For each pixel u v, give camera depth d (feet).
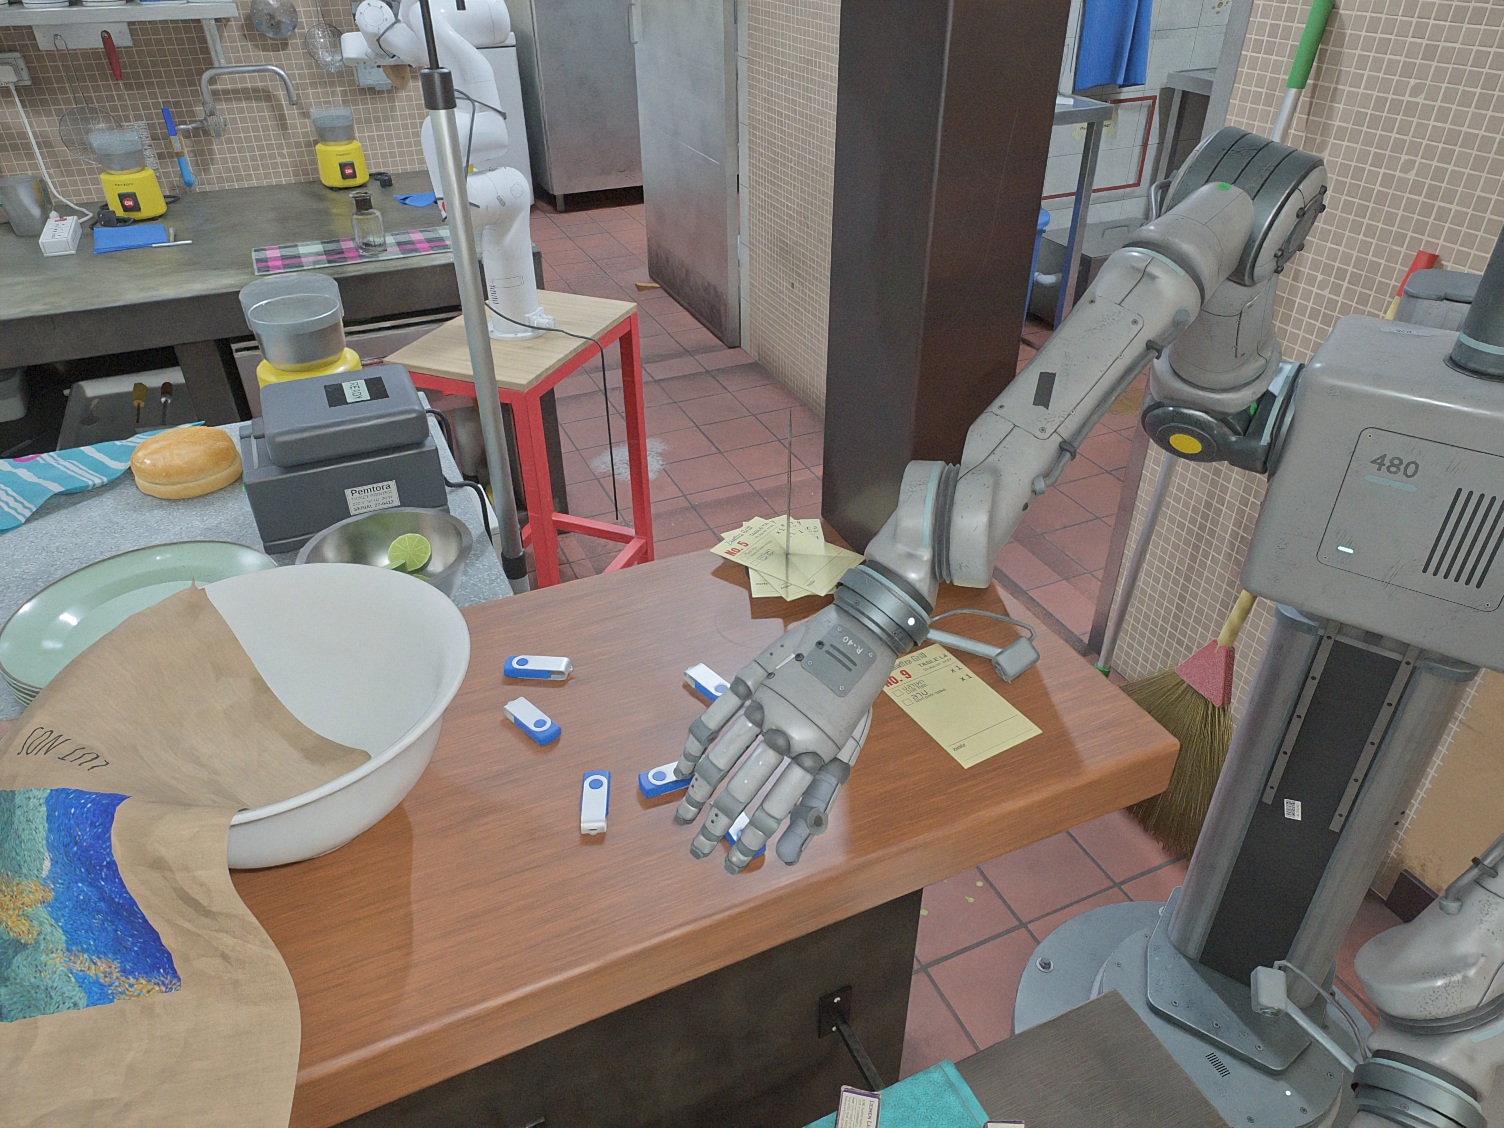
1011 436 2.150
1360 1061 4.953
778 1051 4.265
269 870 2.216
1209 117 5.758
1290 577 3.223
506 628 2.920
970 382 2.746
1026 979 5.313
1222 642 5.747
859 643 2.085
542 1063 3.635
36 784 1.889
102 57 8.440
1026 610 2.980
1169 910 5.233
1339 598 3.164
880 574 2.107
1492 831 5.221
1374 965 2.126
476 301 3.296
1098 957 5.419
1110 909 5.668
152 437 3.971
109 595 3.188
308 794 1.846
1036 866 6.110
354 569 2.458
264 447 3.594
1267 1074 4.581
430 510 3.407
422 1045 1.921
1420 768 3.948
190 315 6.990
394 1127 3.471
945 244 2.494
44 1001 1.909
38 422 8.149
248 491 3.385
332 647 2.486
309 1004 1.954
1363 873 4.273
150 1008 1.893
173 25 8.523
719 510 9.538
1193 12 12.527
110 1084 1.823
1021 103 2.386
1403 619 3.082
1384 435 2.880
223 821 1.793
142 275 7.265
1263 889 4.573
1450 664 3.688
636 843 2.270
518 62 17.610
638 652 2.827
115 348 6.905
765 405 11.418
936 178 2.393
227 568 3.266
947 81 2.281
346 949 2.052
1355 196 5.100
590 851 2.253
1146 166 13.402
